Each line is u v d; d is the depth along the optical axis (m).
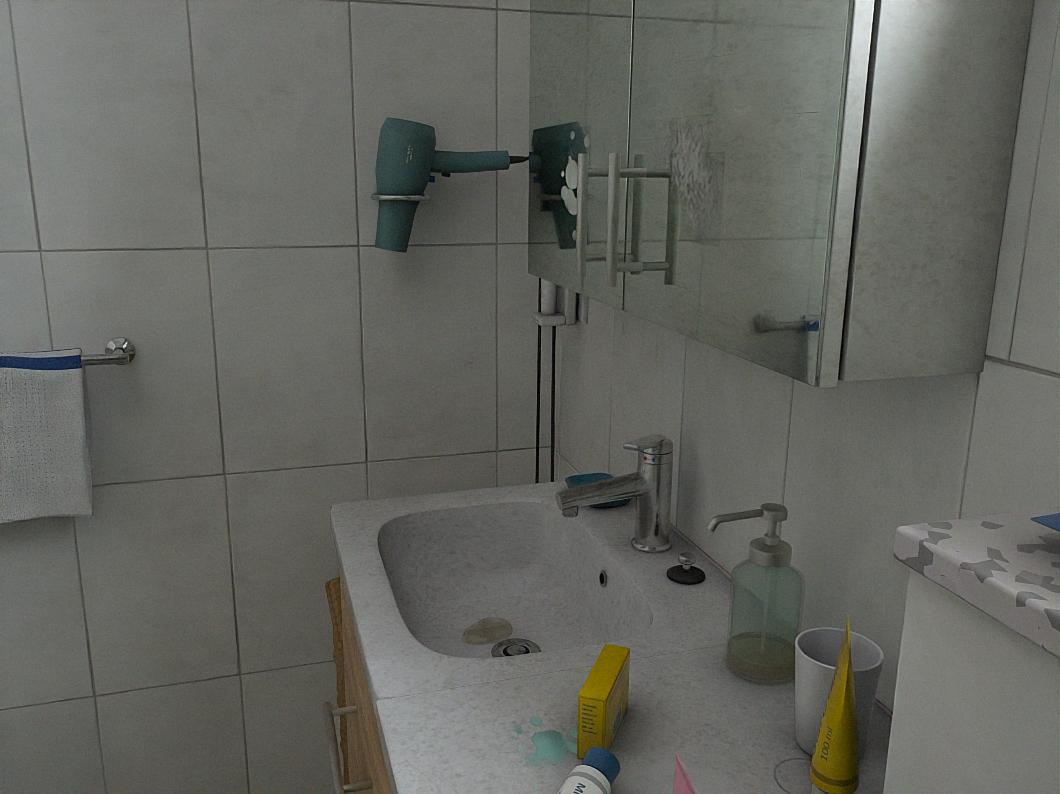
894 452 0.821
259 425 1.623
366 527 1.267
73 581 1.593
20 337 1.476
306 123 1.526
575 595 1.294
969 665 0.475
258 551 1.678
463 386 1.718
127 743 1.692
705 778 0.756
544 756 0.781
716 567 1.151
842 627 0.913
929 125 0.646
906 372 0.692
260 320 1.580
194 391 1.576
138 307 1.518
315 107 1.524
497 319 1.708
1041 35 0.644
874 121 0.633
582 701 0.763
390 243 1.513
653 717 0.838
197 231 1.516
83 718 1.657
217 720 1.733
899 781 0.535
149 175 1.475
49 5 1.380
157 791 1.732
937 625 0.496
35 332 1.481
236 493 1.640
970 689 0.476
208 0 1.441
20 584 1.568
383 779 0.955
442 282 1.659
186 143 1.480
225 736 1.746
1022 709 0.443
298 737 1.792
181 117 1.468
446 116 1.590
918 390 0.786
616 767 0.726
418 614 1.279
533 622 1.270
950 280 0.684
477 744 0.797
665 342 1.266
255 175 1.522
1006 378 0.693
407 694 0.871
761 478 1.043
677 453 1.252
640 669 0.918
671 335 1.246
